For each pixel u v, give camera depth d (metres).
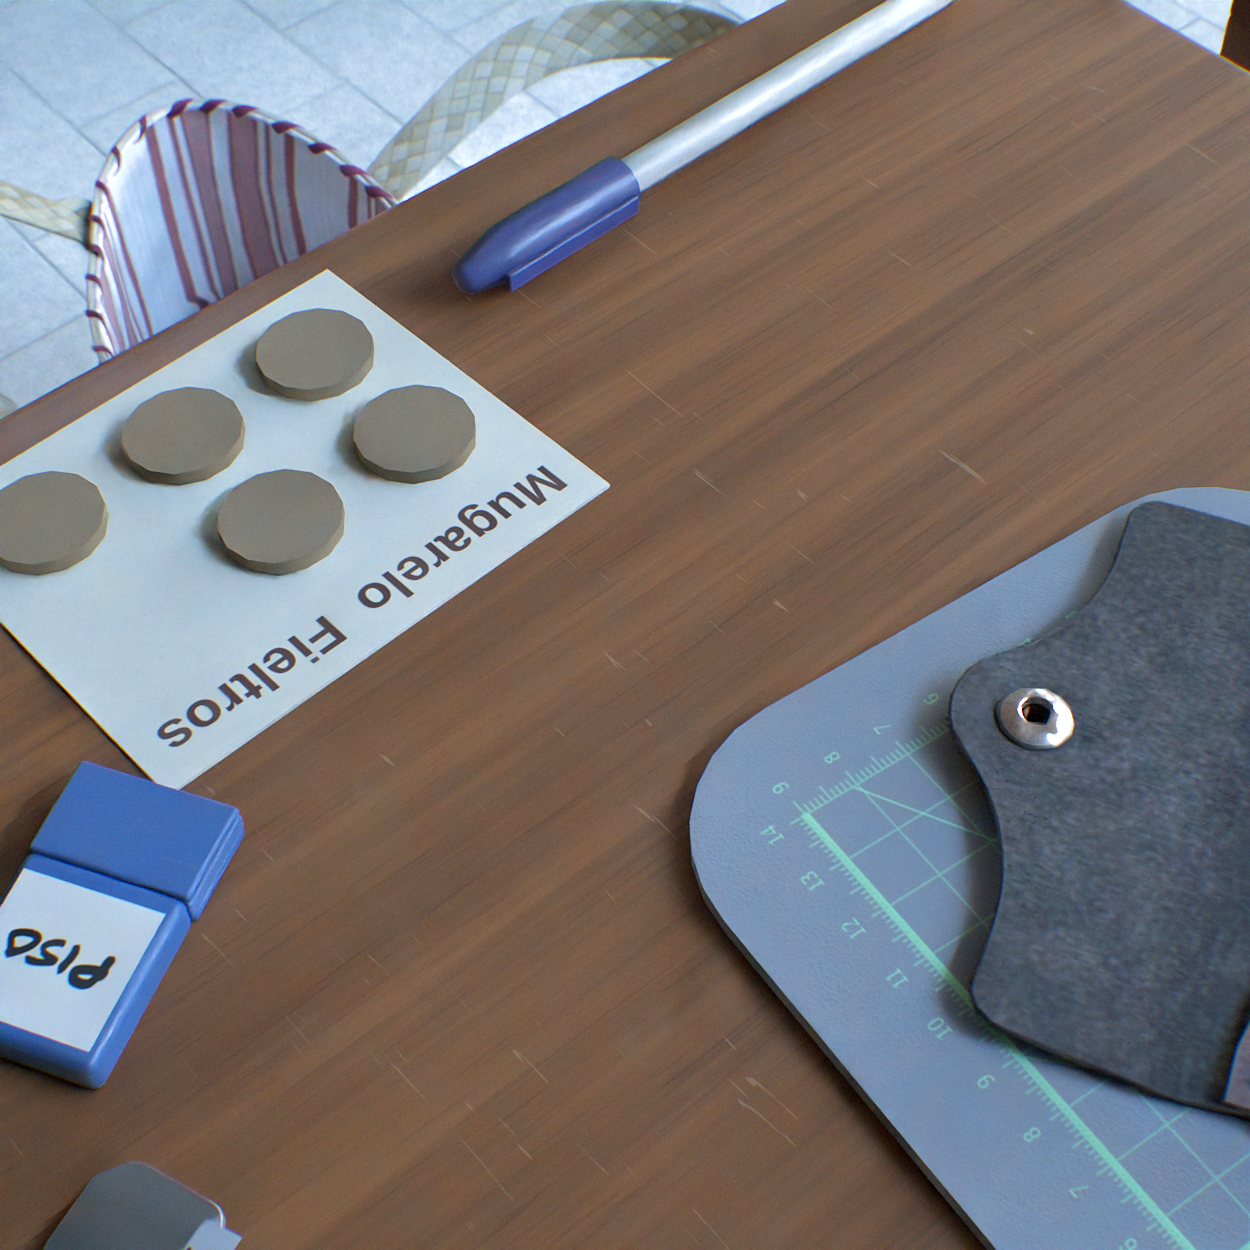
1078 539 0.346
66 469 0.364
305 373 0.373
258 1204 0.278
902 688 0.327
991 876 0.305
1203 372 0.375
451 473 0.362
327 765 0.324
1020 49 0.438
